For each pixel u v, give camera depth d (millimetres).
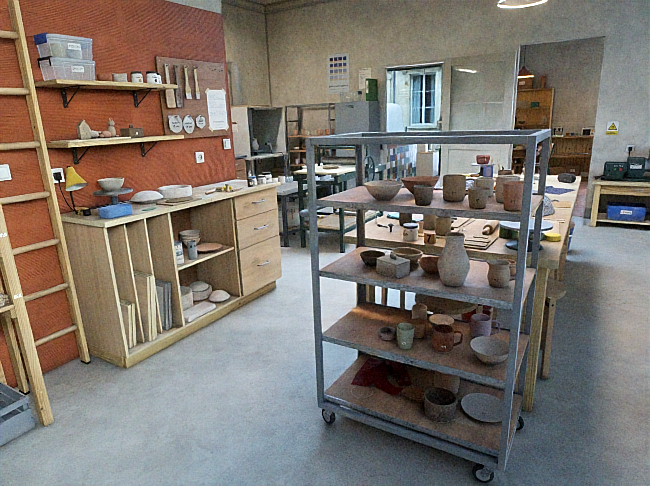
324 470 1774
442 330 1773
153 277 2631
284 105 7676
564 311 3088
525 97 9027
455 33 5955
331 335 1909
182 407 2207
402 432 1779
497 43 5723
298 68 7347
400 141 1474
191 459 1859
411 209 1539
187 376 2479
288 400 2232
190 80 3209
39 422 2126
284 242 4929
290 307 3342
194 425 2071
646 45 4939
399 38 6362
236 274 3255
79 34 2508
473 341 1692
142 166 2965
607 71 5191
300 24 7123
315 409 2154
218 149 3549
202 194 3021
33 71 2325
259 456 1863
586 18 5165
